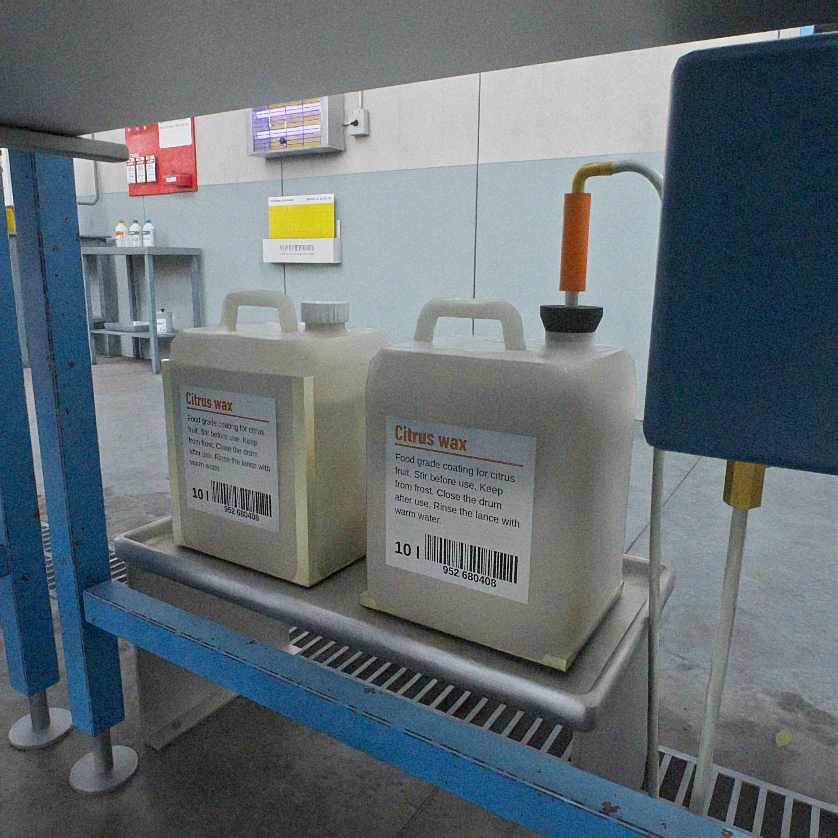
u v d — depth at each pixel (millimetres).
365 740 556
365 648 630
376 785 819
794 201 367
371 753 555
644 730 779
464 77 2940
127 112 455
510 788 486
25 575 840
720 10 263
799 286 373
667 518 1704
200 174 3881
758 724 933
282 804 787
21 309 3950
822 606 1263
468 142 2984
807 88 355
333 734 575
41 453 736
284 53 325
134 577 840
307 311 756
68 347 706
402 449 635
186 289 4113
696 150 388
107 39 305
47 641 875
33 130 508
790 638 1152
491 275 3039
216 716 941
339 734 571
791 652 1110
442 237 3135
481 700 978
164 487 1899
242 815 770
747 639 1149
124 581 1335
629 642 605
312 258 3477
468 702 978
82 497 741
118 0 259
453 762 510
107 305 4416
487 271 3046
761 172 373
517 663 609
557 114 2758
